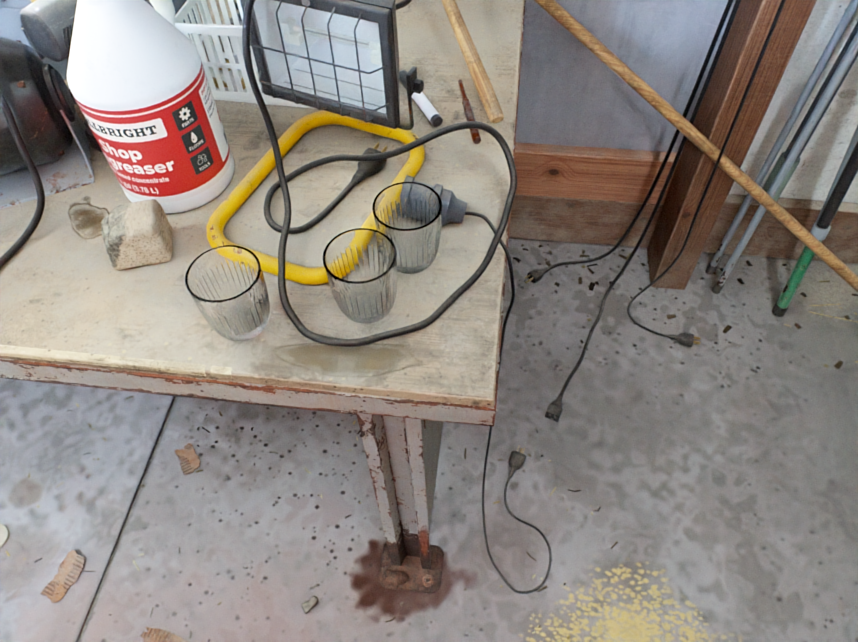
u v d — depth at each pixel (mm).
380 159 858
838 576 1286
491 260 819
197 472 1448
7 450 1491
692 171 1436
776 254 1766
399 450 927
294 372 728
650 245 1769
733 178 1336
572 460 1445
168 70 746
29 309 790
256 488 1424
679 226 1542
